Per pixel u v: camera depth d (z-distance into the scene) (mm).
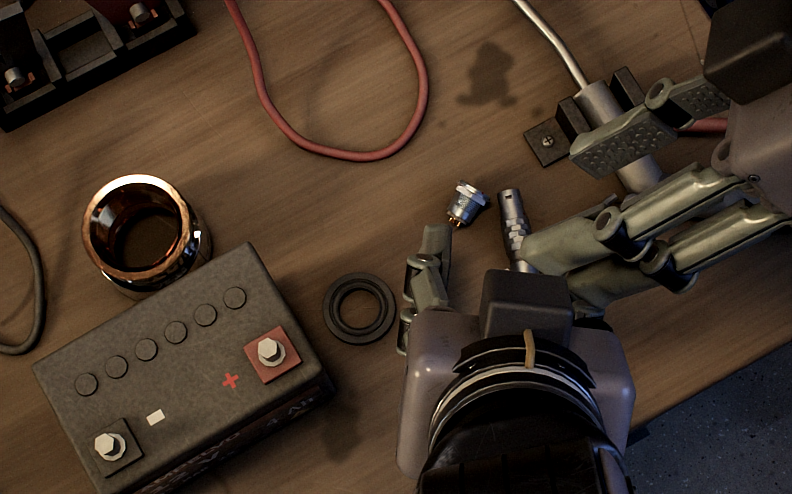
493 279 516
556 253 546
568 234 538
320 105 736
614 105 708
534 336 500
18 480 695
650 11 740
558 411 457
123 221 718
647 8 741
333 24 747
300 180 726
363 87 737
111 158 734
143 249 721
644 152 581
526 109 730
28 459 697
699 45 734
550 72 735
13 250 724
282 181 727
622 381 496
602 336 530
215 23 750
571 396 471
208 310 622
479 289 708
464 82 735
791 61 455
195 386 615
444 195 721
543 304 498
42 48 719
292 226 720
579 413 473
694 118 565
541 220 715
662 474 1446
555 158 719
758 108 472
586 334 530
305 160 729
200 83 742
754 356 693
